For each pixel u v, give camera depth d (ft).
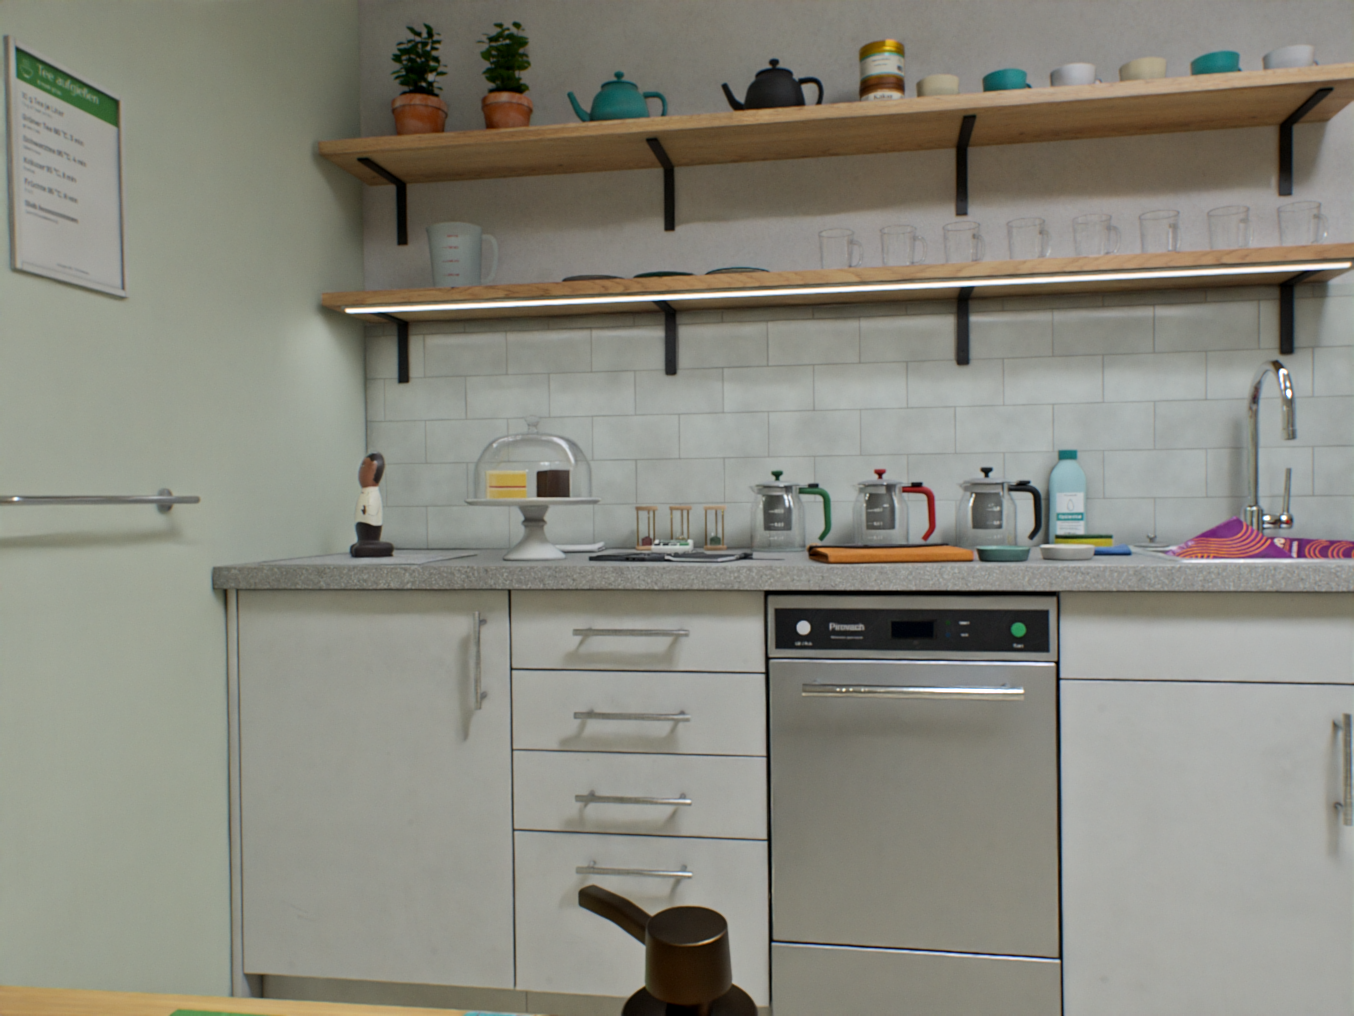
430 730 6.338
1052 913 5.718
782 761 5.945
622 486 8.041
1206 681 5.657
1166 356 7.382
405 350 8.286
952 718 5.786
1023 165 7.545
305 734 6.472
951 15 7.608
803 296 7.460
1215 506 7.347
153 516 5.913
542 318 8.152
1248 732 5.582
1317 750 5.529
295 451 7.367
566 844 6.210
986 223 7.593
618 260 8.044
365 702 6.403
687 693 6.074
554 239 8.124
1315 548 6.367
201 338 6.351
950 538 7.646
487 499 6.395
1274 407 7.274
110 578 5.579
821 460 7.789
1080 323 7.472
